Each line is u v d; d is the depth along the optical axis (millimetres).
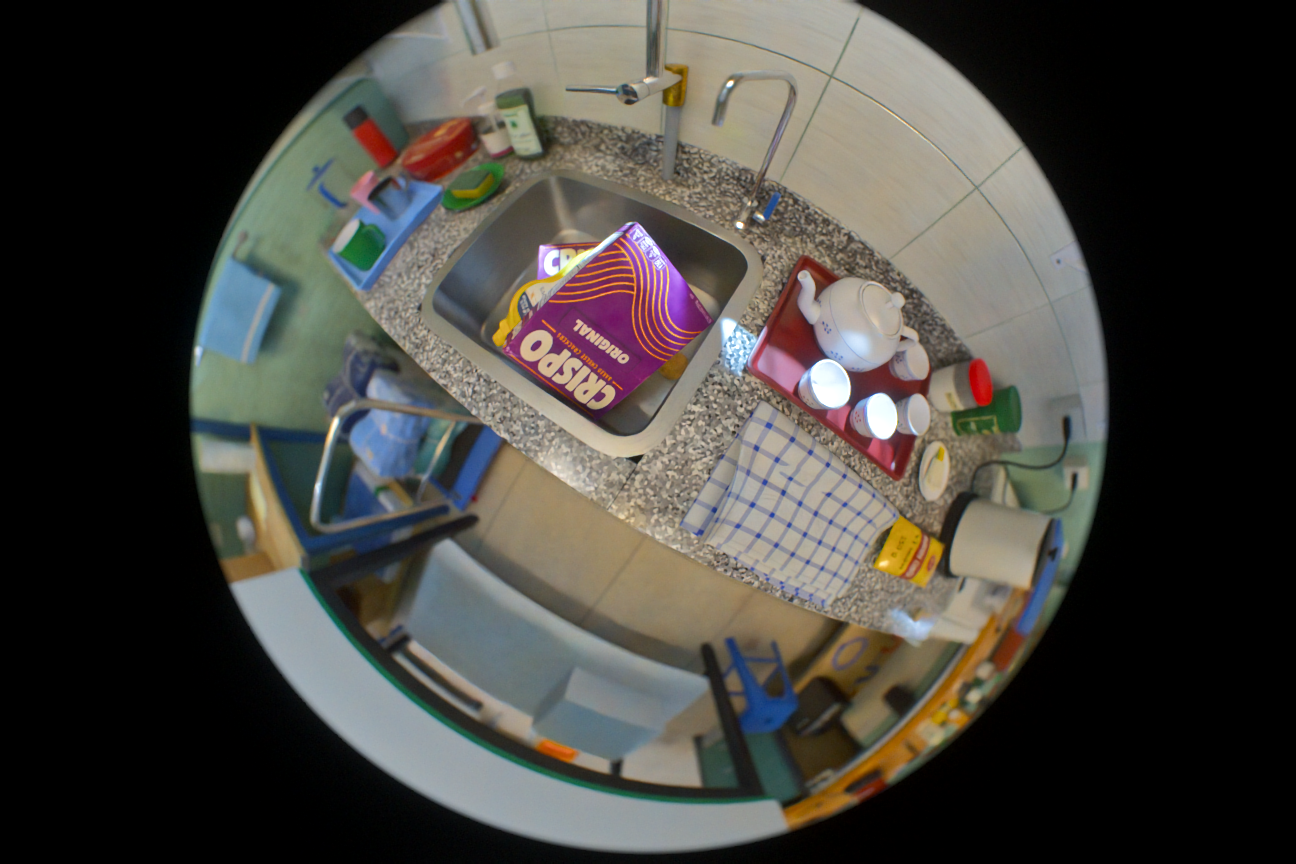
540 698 740
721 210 358
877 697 876
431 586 808
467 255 353
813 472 294
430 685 751
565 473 306
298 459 582
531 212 411
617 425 471
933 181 137
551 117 314
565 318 292
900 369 297
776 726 543
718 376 323
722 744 722
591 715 575
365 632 258
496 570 1051
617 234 277
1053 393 131
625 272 278
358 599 742
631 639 1017
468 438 984
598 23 119
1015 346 178
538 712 643
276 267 263
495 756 174
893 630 269
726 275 419
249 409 297
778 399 321
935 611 269
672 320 325
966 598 267
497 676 751
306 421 601
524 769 171
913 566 252
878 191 205
